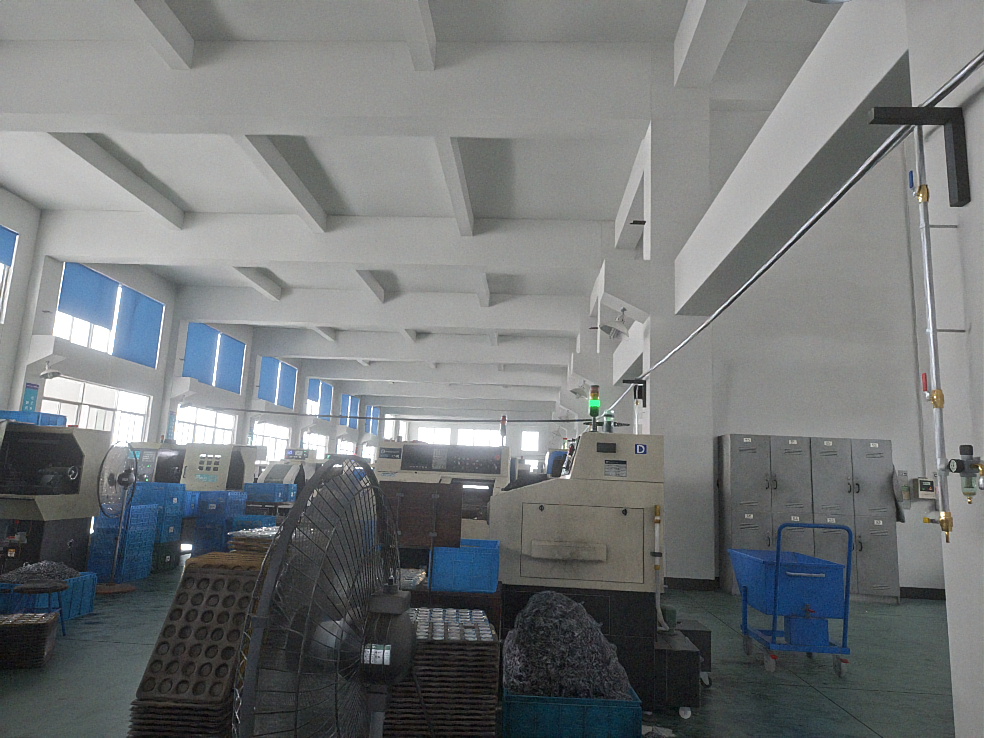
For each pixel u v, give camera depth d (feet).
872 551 23.564
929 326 7.053
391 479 16.401
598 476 11.130
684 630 12.480
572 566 10.905
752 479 24.225
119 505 20.831
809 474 24.141
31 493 18.918
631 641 10.746
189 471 28.823
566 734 9.224
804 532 23.806
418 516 9.715
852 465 24.108
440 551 9.663
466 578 9.606
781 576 13.935
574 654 9.566
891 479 23.947
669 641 11.378
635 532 10.940
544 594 10.263
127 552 20.730
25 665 11.772
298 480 34.746
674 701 10.692
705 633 12.469
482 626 7.698
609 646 9.942
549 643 9.681
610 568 10.865
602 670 9.618
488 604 9.465
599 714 9.266
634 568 10.844
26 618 12.164
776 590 13.525
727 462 24.740
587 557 10.796
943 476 6.756
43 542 18.309
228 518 25.327
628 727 9.236
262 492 29.805
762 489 24.145
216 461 31.597
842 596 13.799
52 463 19.389
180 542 24.783
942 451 6.796
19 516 18.179
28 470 20.785
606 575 10.850
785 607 13.826
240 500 26.327
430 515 9.710
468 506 17.490
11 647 11.734
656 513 10.858
